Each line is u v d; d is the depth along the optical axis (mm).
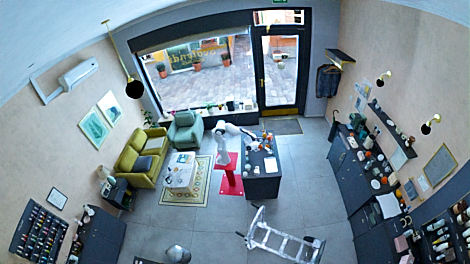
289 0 2164
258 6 2315
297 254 1751
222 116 3905
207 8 2388
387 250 1022
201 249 2224
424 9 552
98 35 2129
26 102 1138
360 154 1830
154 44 2884
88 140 2289
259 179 2162
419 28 730
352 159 2001
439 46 570
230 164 2432
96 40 2278
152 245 2324
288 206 2501
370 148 1844
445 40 475
